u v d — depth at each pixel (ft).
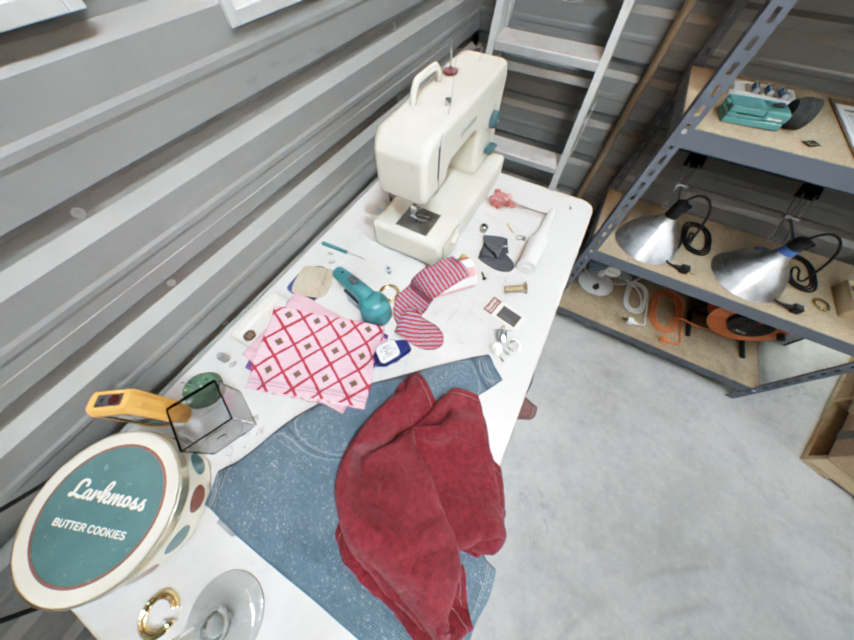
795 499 3.526
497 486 1.437
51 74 0.940
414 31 2.412
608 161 3.784
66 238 1.162
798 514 3.449
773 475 3.653
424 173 1.561
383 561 1.140
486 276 2.175
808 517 3.435
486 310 2.019
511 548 3.260
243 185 1.663
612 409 4.043
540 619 2.973
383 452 1.426
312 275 2.145
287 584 1.293
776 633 2.940
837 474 3.491
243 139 1.574
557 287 2.131
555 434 3.870
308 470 1.468
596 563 3.202
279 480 1.442
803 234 3.365
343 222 2.448
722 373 3.917
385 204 2.567
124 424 1.716
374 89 2.270
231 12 1.258
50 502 1.242
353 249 2.297
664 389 4.193
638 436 3.869
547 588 3.093
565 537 3.315
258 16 1.353
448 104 1.616
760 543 3.306
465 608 1.195
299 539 1.303
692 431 3.908
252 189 1.730
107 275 1.290
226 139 1.528
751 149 2.100
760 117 2.114
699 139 2.195
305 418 1.604
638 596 3.069
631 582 3.125
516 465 3.680
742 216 3.517
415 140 1.484
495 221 2.474
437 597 1.097
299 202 2.096
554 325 4.706
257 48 1.426
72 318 1.249
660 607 3.028
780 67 2.547
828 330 2.861
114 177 1.208
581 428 3.912
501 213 2.525
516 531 3.338
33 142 0.962
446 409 1.604
